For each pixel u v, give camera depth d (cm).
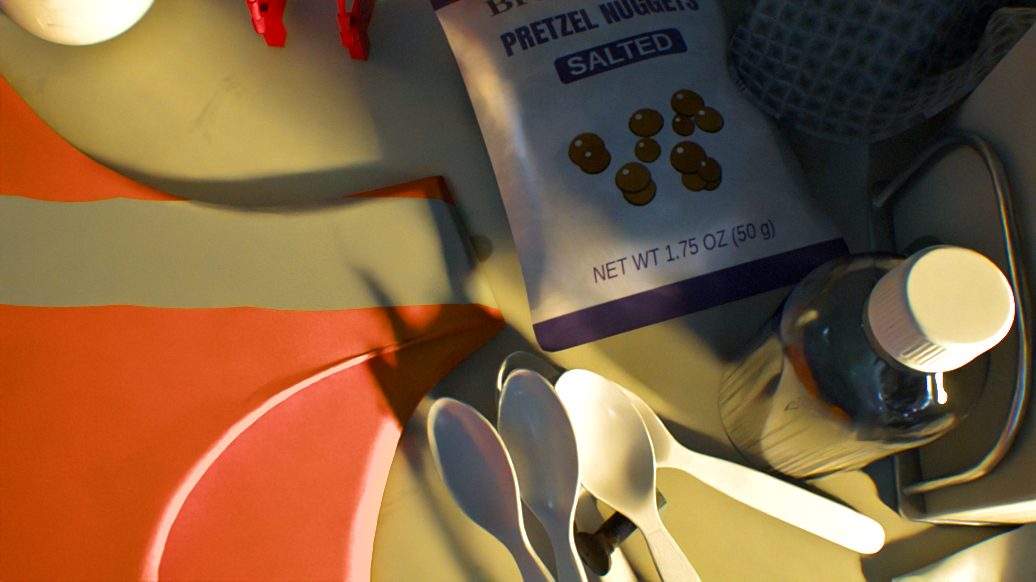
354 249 33.7
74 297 32.9
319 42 38.4
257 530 30.2
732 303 33.8
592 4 33.9
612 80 32.0
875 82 32.8
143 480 30.3
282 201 35.4
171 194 34.5
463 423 30.4
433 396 32.4
